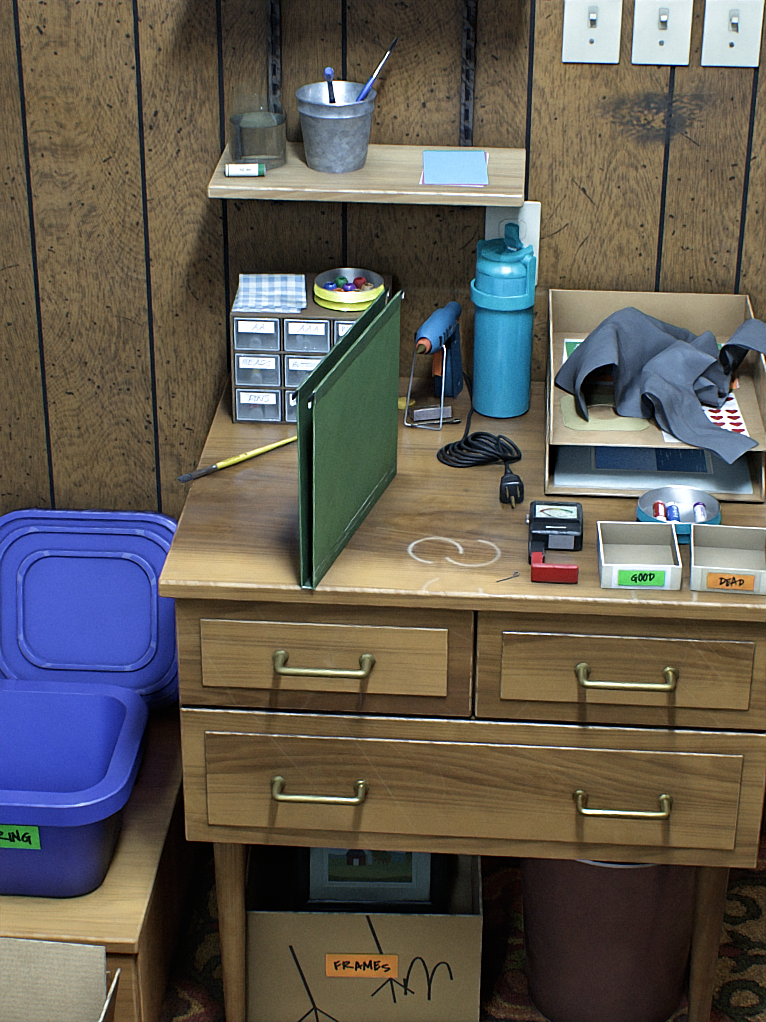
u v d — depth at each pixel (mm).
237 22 2560
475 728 2326
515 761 2339
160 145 2640
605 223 2645
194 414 2811
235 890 2517
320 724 2338
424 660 2286
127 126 2632
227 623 2283
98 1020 2210
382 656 2288
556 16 2529
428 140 2612
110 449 2845
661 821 2362
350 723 2335
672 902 2556
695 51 2536
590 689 2288
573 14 2521
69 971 2322
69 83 2611
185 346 2766
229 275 2715
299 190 2450
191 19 2562
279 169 2512
